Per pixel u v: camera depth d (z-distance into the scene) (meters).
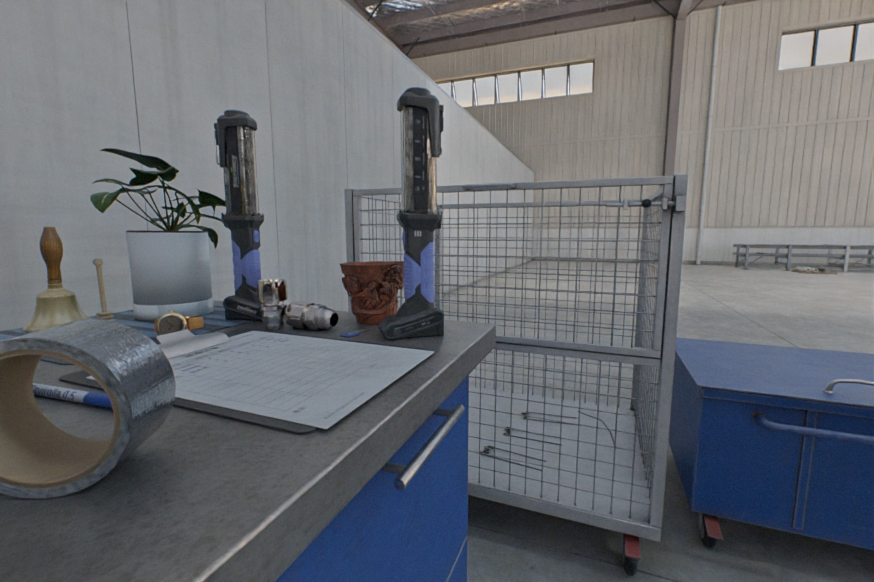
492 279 8.574
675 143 12.199
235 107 2.691
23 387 0.253
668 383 1.039
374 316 0.646
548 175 14.113
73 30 1.861
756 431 1.164
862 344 3.582
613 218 13.528
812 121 11.353
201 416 0.327
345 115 3.829
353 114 3.945
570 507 1.176
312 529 0.243
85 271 1.949
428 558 0.534
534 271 10.395
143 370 0.245
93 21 1.931
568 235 14.100
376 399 0.361
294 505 0.227
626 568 1.126
